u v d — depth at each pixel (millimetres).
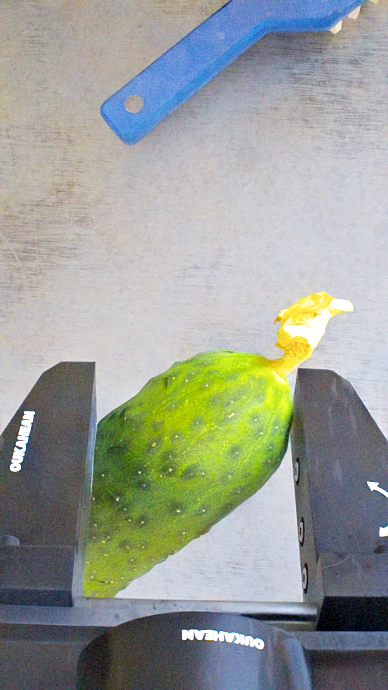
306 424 297
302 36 554
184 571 528
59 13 570
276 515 527
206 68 516
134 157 556
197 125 554
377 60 548
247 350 538
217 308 542
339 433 295
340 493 280
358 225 539
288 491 527
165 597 527
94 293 549
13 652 245
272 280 541
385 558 257
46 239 556
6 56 570
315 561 264
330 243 540
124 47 564
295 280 539
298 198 544
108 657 232
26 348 550
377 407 528
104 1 568
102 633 239
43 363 548
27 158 562
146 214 551
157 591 528
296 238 542
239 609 258
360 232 539
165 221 550
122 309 547
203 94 556
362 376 530
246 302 541
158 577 529
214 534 529
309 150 546
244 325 539
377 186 541
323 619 255
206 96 556
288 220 543
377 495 280
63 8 570
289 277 540
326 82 550
